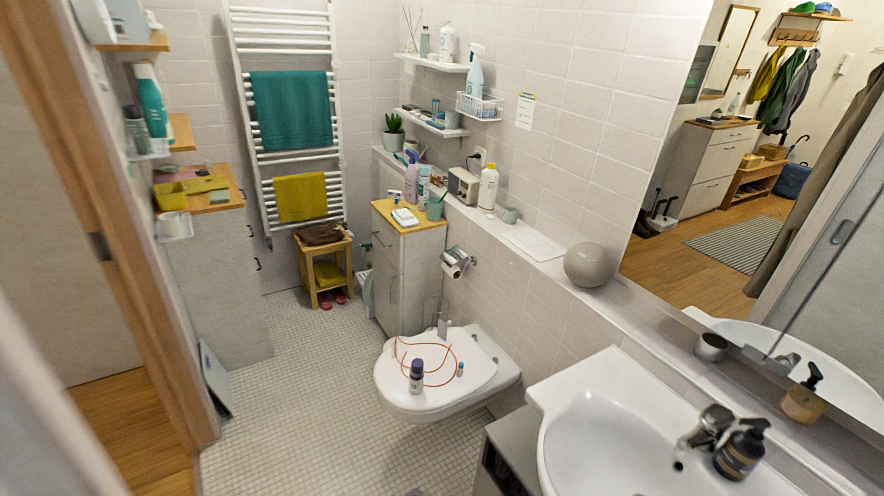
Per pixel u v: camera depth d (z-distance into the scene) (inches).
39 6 35.43
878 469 33.00
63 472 17.28
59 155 40.32
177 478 63.27
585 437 40.37
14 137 55.83
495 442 44.79
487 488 49.16
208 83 75.74
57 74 38.03
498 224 66.79
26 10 35.15
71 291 68.39
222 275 71.48
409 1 83.45
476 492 52.28
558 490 35.08
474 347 65.97
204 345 73.81
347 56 86.17
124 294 49.70
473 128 74.25
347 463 67.05
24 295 65.20
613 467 39.95
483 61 67.65
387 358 62.81
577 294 51.32
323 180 92.00
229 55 75.33
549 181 60.82
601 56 48.80
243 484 63.13
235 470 64.90
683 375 40.61
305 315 97.70
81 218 43.74
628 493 38.38
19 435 15.53
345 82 88.52
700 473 34.95
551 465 36.68
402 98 95.73
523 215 67.68
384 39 88.45
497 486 46.79
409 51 80.10
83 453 17.90
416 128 93.09
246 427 71.46
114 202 45.23
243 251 71.37
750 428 32.74
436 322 87.23
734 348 43.10
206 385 66.94
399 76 94.21
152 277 51.16
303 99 81.51
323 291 104.88
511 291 62.63
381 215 76.31
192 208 64.30
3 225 59.70
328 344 89.99
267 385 79.44
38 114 38.12
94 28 42.88
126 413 72.31
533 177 63.58
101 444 67.15
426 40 74.93
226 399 72.05
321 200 93.81
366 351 88.87
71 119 40.05
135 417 71.75
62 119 38.74
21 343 15.26
